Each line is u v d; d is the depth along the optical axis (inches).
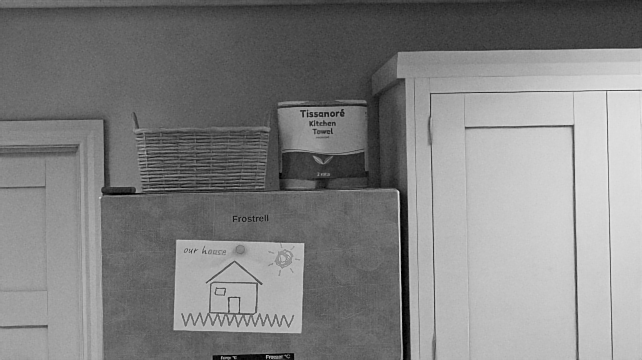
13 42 139.11
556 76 118.73
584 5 143.01
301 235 113.10
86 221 138.93
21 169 142.10
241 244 112.75
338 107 121.99
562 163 119.01
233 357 112.60
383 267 113.53
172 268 112.38
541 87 118.64
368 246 113.46
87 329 138.83
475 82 118.26
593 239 118.82
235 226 112.75
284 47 140.92
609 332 118.85
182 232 112.46
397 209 113.64
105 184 139.60
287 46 140.94
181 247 112.43
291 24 140.98
